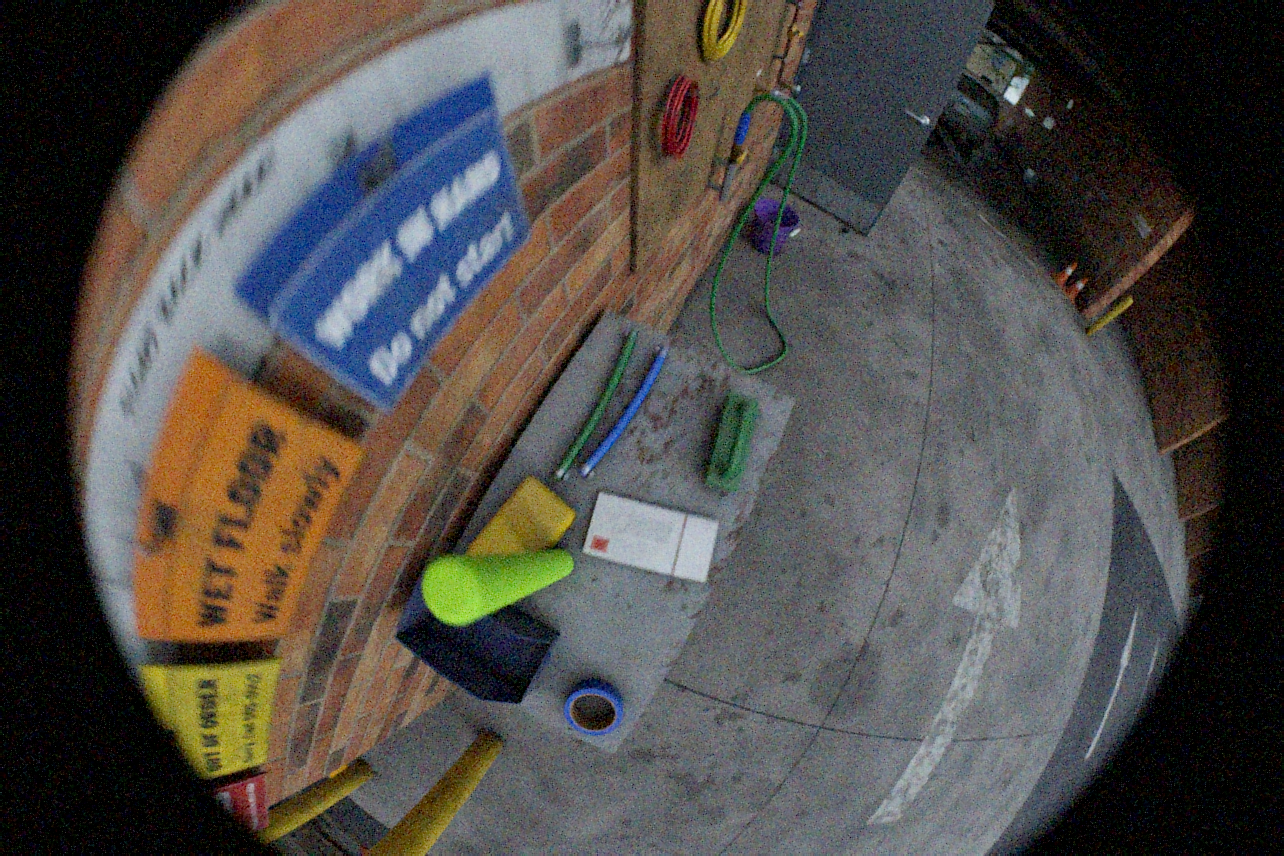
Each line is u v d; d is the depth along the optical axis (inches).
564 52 10.29
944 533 54.76
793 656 47.14
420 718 38.57
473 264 12.22
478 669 18.72
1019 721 32.89
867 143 60.71
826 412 62.94
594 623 21.97
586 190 19.33
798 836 30.42
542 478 25.49
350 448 9.93
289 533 7.70
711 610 50.07
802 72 54.72
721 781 37.87
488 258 12.83
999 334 76.12
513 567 11.46
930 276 80.70
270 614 6.70
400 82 5.85
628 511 24.47
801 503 56.70
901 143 54.65
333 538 11.80
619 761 39.39
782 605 50.45
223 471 4.84
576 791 36.18
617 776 38.08
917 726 39.25
